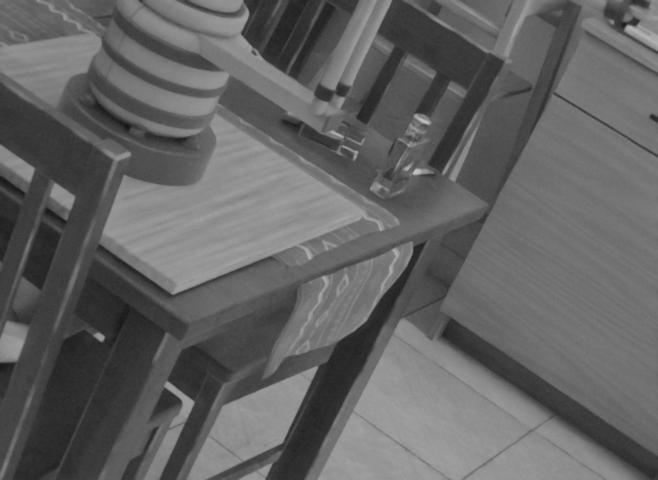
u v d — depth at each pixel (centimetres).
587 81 388.2
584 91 388.9
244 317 237.7
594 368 398.1
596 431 407.8
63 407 241.5
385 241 253.1
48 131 200.9
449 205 275.0
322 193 252.9
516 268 402.6
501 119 435.0
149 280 214.0
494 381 412.9
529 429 399.6
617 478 397.1
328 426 292.2
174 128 231.9
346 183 265.4
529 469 383.6
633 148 386.0
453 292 410.6
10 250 208.8
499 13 430.8
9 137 203.8
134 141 229.4
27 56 250.9
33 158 203.0
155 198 229.0
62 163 201.1
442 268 448.2
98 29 275.9
